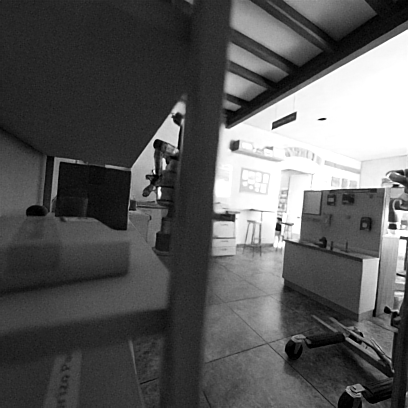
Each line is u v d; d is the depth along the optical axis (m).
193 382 0.205
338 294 2.042
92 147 0.777
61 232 0.319
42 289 0.239
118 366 0.403
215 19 0.199
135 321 0.211
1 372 0.368
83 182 0.657
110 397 0.340
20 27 0.225
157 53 0.247
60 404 0.321
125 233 0.652
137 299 0.235
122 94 0.354
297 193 6.884
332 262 2.121
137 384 0.368
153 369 1.170
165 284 0.284
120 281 0.281
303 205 2.807
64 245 0.255
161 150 1.636
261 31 2.283
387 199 2.021
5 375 0.363
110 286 0.263
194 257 0.200
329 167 6.362
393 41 2.264
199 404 0.990
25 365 0.387
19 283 0.229
